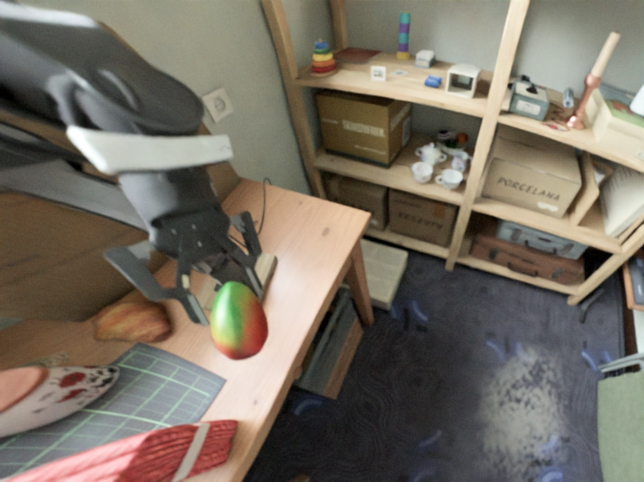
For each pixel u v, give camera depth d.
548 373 1.202
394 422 1.025
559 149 1.064
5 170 0.331
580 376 1.195
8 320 0.479
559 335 1.327
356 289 0.945
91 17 0.460
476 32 0.941
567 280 1.331
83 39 0.177
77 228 0.446
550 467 0.945
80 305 0.462
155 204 0.216
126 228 0.489
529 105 0.760
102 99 0.173
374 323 1.289
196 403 0.402
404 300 1.379
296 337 0.506
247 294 0.267
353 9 0.974
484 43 0.967
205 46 0.589
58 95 0.170
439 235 1.380
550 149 1.052
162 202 0.218
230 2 0.617
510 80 0.991
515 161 0.967
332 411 1.021
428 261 1.533
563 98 0.958
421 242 1.459
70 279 0.449
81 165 0.372
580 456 0.974
